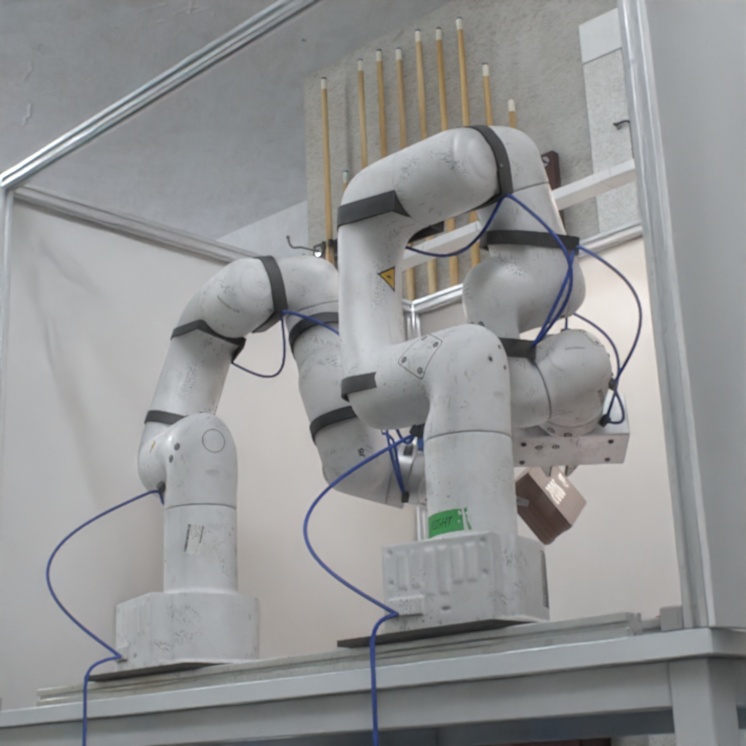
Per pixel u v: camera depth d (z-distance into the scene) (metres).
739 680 0.952
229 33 1.457
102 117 1.620
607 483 1.989
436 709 1.093
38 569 1.698
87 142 1.655
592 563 1.982
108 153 3.482
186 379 1.622
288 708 1.217
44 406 1.761
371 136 2.949
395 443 1.243
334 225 2.977
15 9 2.820
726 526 0.958
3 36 2.919
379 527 2.159
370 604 2.104
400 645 1.136
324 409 1.524
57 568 1.718
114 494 1.807
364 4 2.859
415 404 1.242
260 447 2.016
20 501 1.702
